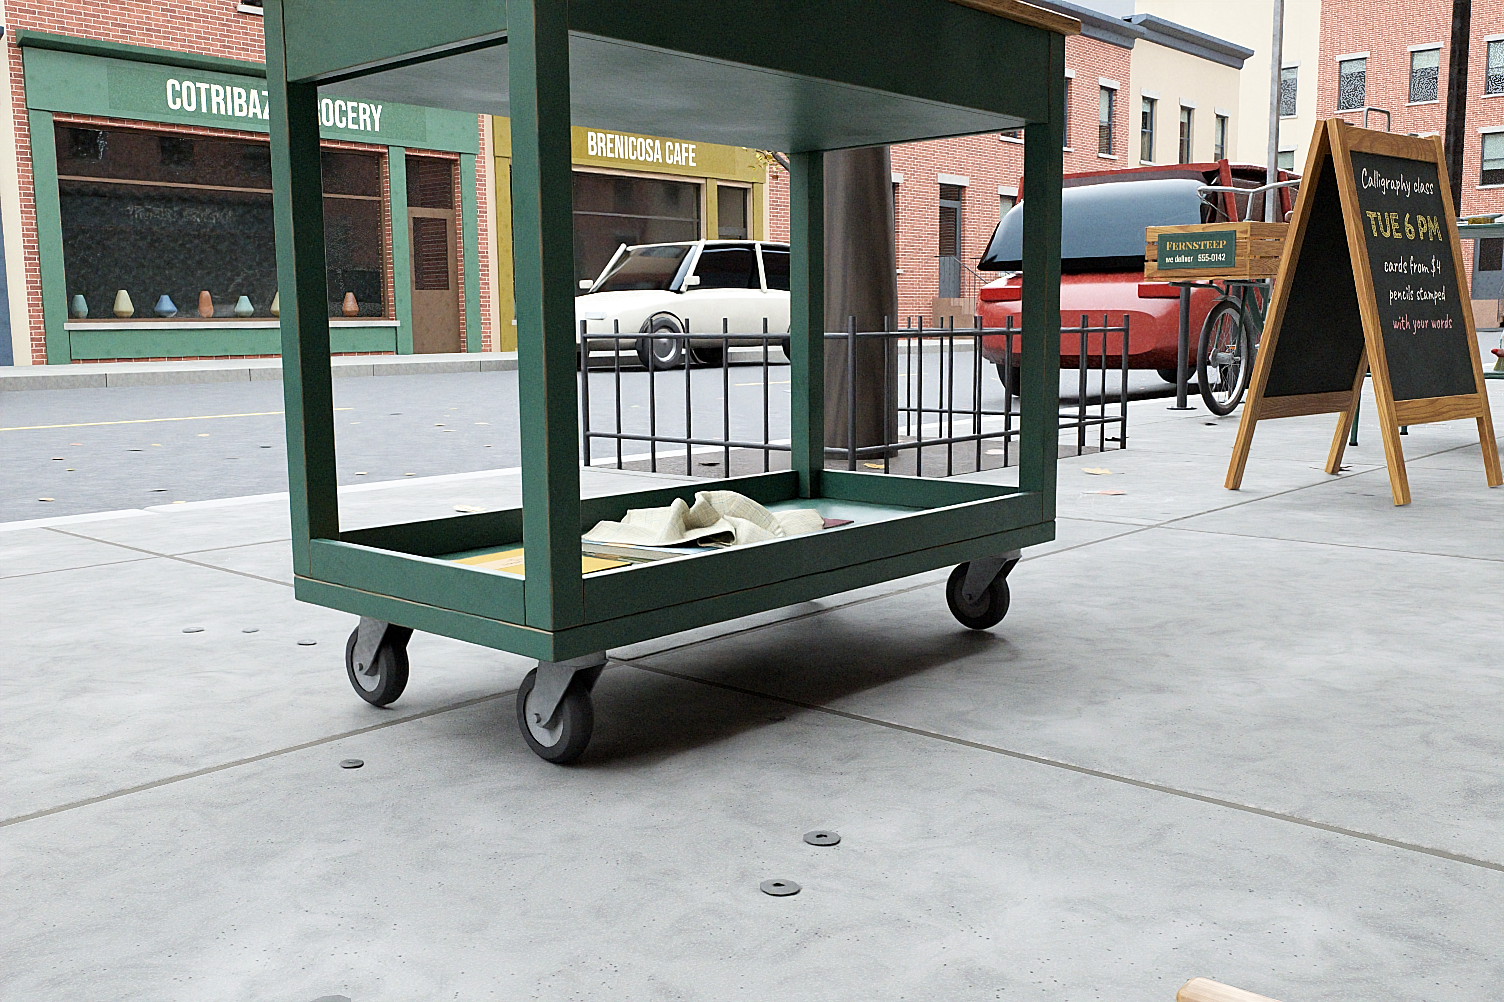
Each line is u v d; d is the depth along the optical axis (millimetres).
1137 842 1164
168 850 1168
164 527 3044
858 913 1030
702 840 1178
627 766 1377
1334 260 3479
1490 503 3219
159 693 1667
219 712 1582
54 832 1212
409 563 1406
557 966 950
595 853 1152
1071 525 2947
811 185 2128
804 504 2123
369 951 976
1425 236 3442
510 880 1097
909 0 1588
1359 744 1420
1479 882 1076
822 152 2133
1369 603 2117
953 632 1950
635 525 1722
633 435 4092
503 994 911
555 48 1209
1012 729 1485
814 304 2157
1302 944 972
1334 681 1666
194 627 2019
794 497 2197
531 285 1230
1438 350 3403
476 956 966
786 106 1672
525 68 1204
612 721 1533
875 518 1966
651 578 1350
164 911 1046
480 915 1033
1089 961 950
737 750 1425
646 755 1411
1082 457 4378
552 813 1247
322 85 1495
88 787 1328
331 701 1624
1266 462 4174
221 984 929
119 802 1287
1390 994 900
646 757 1405
